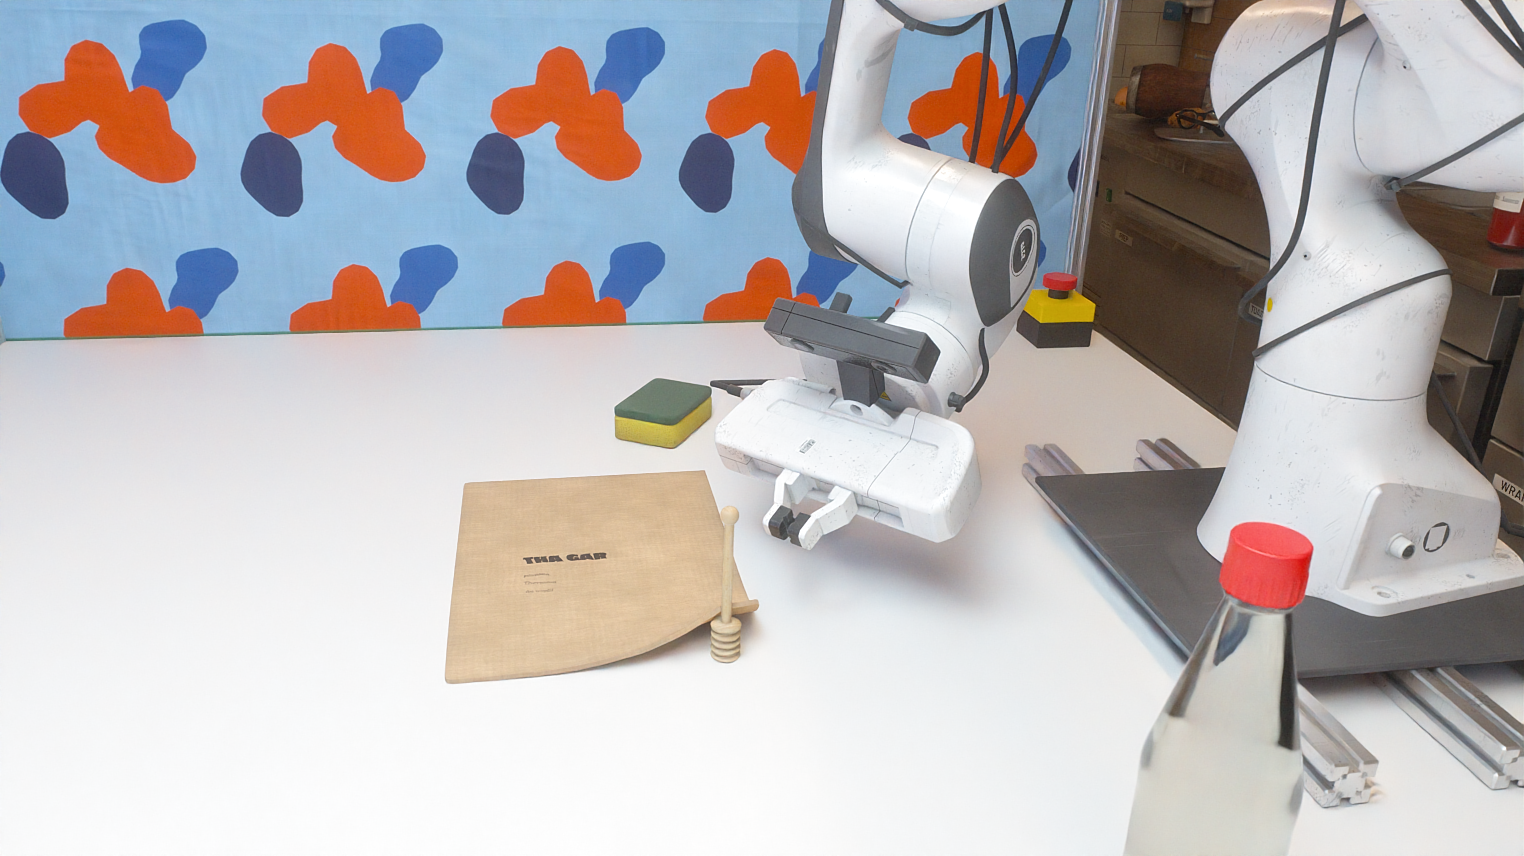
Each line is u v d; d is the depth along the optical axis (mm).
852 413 860
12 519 948
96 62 1249
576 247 1411
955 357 873
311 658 781
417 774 677
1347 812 670
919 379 793
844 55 798
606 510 984
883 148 867
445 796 661
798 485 847
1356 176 775
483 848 624
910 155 858
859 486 813
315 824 638
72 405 1171
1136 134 2697
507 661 777
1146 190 2676
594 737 713
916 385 865
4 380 1228
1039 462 1039
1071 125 1458
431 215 1368
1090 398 1268
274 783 667
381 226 1363
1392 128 716
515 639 802
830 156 858
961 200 825
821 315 822
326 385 1240
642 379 1283
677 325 1463
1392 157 732
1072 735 728
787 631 827
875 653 805
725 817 652
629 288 1441
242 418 1152
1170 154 2520
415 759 689
